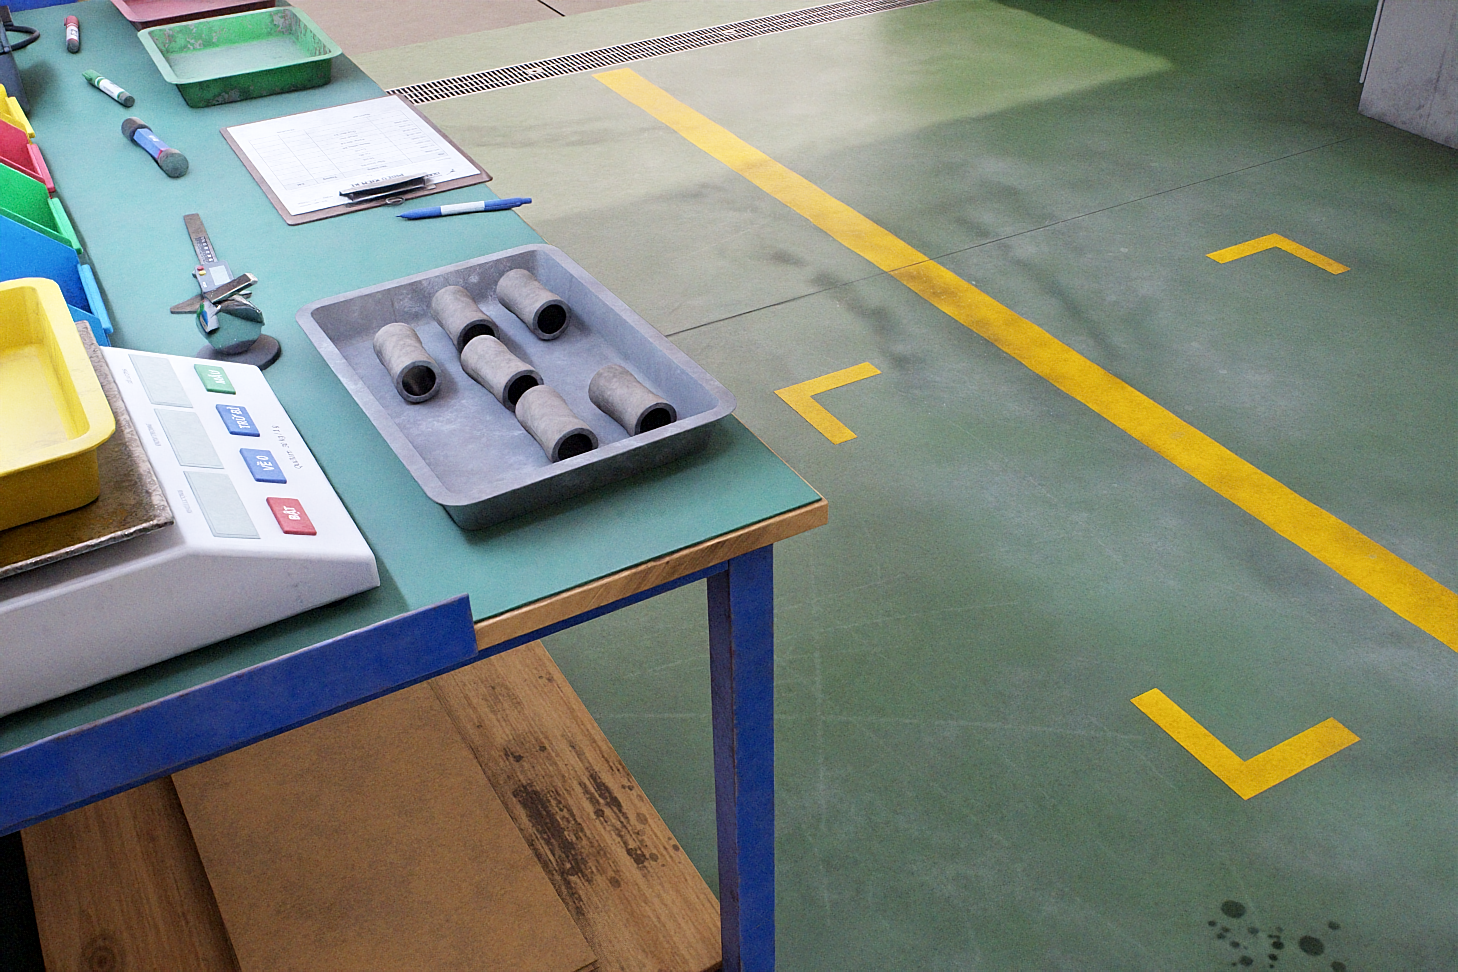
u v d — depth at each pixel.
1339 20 4.538
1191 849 1.788
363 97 1.765
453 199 1.497
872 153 3.712
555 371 1.190
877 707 2.012
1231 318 2.928
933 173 3.593
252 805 1.556
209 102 1.749
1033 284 3.075
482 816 1.535
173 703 0.835
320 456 1.095
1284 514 2.365
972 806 1.856
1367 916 1.698
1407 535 2.311
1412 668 2.051
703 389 1.092
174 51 1.907
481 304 1.289
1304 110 3.892
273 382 1.190
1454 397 2.655
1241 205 3.387
